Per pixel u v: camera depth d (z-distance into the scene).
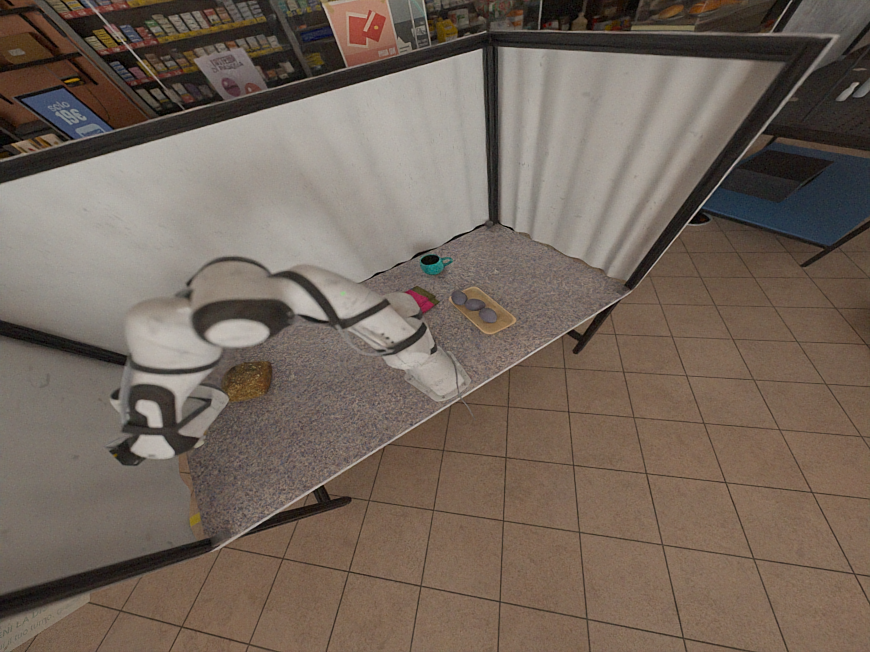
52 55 2.056
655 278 2.022
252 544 1.318
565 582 1.123
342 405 0.927
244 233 0.872
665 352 1.669
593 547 1.177
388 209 1.081
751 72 0.530
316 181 0.881
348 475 1.453
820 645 0.959
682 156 0.689
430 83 0.845
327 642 1.095
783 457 1.292
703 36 0.525
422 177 1.053
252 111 0.652
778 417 1.394
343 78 0.699
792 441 1.326
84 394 0.790
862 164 2.216
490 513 1.287
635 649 0.999
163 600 1.229
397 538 1.270
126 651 1.144
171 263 0.834
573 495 1.294
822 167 1.965
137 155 0.634
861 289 1.779
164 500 0.743
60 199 0.625
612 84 0.696
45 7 1.503
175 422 0.511
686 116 0.641
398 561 1.220
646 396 1.527
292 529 1.336
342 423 0.889
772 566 1.086
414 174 1.026
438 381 0.861
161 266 0.821
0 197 0.581
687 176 0.720
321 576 1.219
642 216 0.864
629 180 0.828
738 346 1.641
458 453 1.458
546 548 1.192
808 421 1.369
